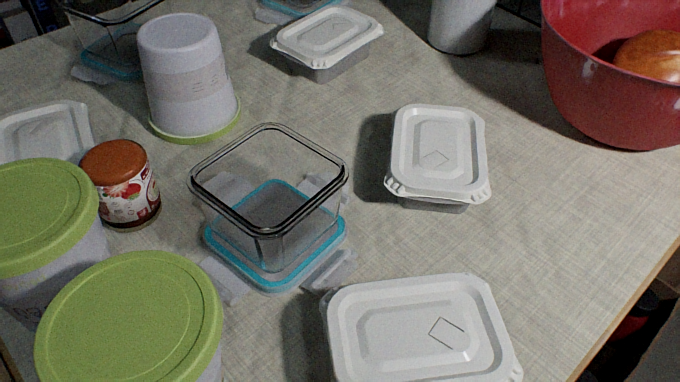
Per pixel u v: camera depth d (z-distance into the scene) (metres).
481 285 0.474
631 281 0.544
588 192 0.632
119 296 0.375
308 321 0.509
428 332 0.444
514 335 0.500
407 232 0.587
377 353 0.430
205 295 0.374
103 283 0.383
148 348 0.348
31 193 0.445
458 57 0.840
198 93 0.645
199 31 0.633
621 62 0.705
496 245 0.575
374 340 0.439
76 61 0.825
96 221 0.461
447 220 0.600
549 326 0.507
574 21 0.749
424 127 0.634
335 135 0.703
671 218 0.604
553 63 0.640
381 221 0.598
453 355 0.431
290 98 0.761
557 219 0.602
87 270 0.388
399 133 0.622
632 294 0.533
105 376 0.334
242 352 0.486
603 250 0.571
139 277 0.386
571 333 0.502
